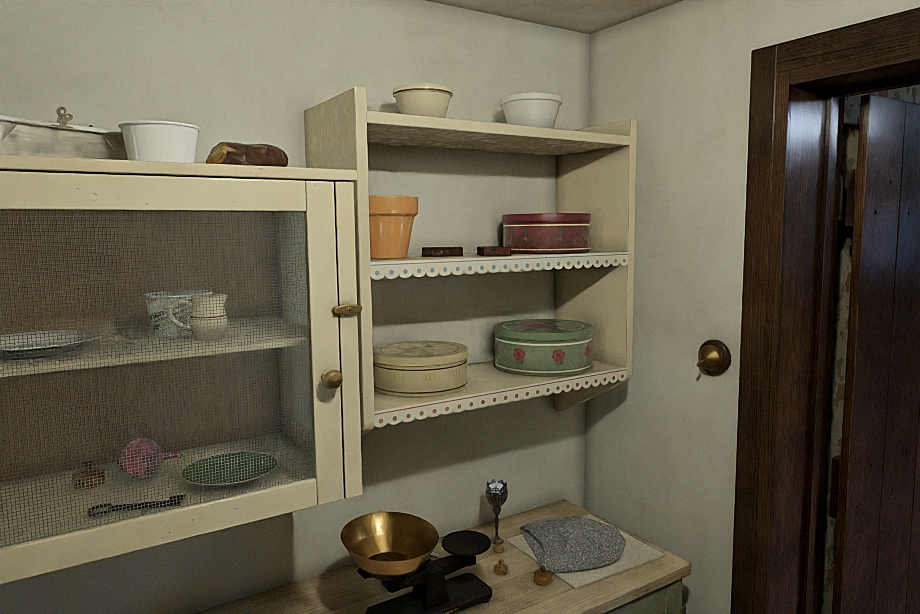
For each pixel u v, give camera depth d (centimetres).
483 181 167.8
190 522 97.8
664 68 162.2
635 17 168.5
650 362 172.6
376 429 157.3
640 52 168.2
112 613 129.0
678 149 160.4
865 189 146.0
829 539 180.8
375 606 135.1
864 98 144.6
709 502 160.0
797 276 142.9
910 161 156.1
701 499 161.9
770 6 138.2
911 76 128.6
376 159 151.1
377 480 158.7
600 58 180.0
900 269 158.2
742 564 152.2
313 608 138.8
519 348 155.8
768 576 147.3
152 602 132.9
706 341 156.1
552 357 153.9
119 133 100.6
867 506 159.7
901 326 161.1
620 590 144.3
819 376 149.3
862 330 150.7
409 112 137.6
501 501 164.1
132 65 122.5
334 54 143.5
